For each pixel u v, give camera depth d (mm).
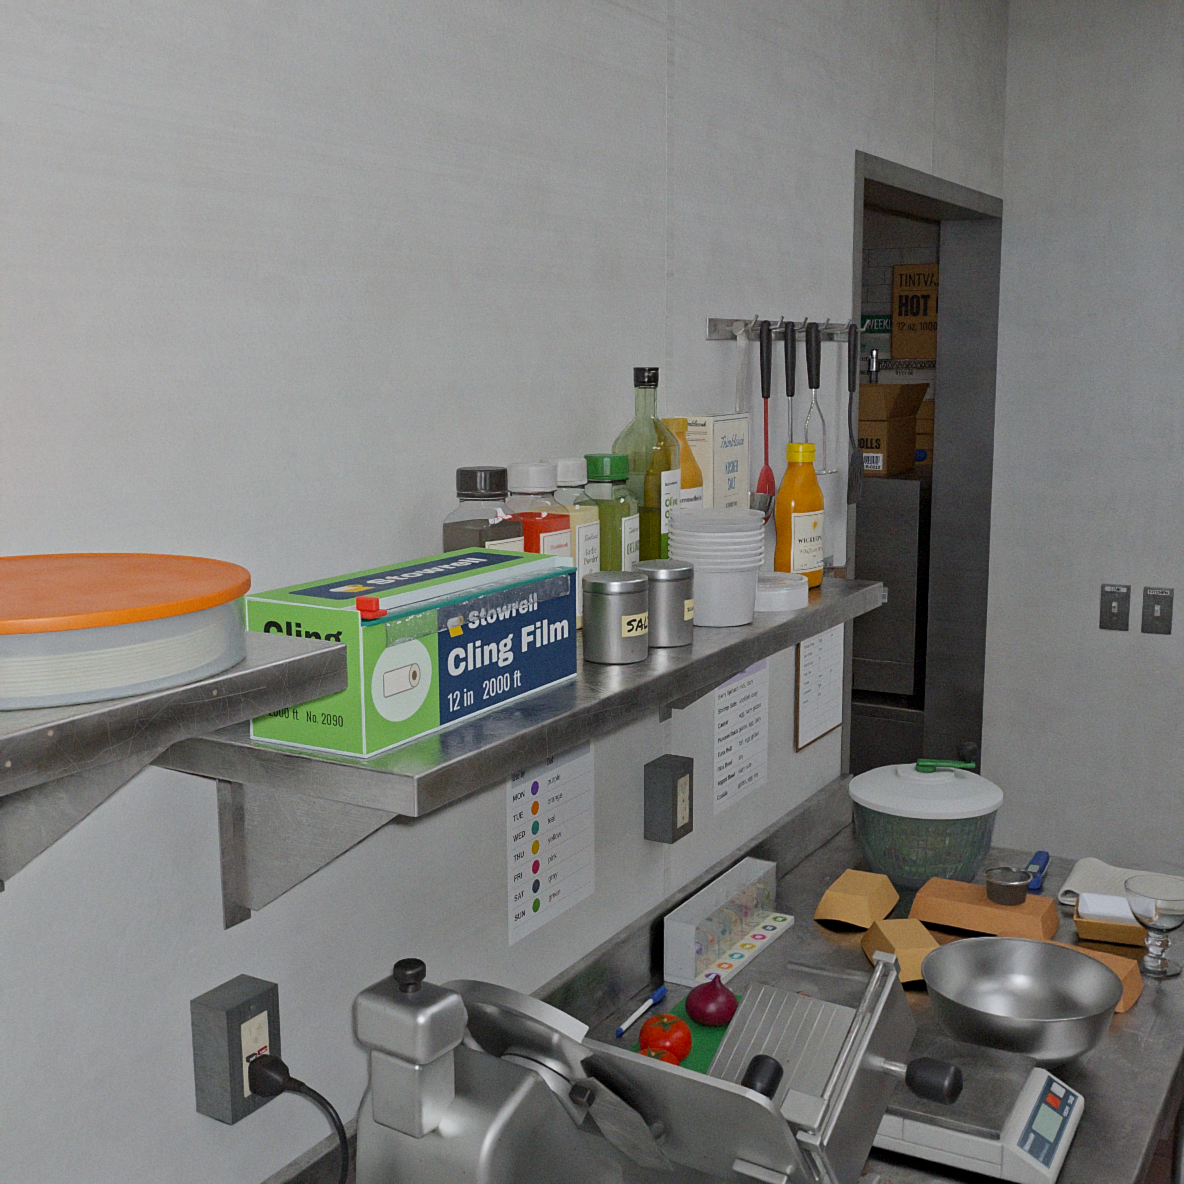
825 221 2562
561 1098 1370
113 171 1198
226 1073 1339
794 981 2125
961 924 2319
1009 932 2217
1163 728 3535
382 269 1511
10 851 1115
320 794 1181
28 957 1185
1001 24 3431
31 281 1137
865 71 2676
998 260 3575
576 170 1827
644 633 1538
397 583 1285
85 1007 1242
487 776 1215
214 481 1327
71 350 1176
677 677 1513
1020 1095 1697
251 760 1215
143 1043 1304
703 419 1992
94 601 903
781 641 1752
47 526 1169
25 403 1141
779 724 2559
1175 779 3538
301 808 1329
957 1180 1623
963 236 3610
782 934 2316
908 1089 1699
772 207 2359
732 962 2183
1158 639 3511
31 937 1187
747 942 2255
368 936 1580
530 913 1870
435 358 1603
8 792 799
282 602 1195
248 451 1362
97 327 1197
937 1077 1323
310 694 1012
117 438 1224
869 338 6487
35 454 1153
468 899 1745
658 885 2191
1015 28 3475
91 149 1177
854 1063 1315
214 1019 1337
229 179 1312
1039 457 3594
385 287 1518
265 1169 1461
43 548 1167
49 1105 1216
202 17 1268
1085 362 3505
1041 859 2595
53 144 1144
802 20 2406
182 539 1298
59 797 1075
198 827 1343
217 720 935
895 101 2830
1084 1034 1813
